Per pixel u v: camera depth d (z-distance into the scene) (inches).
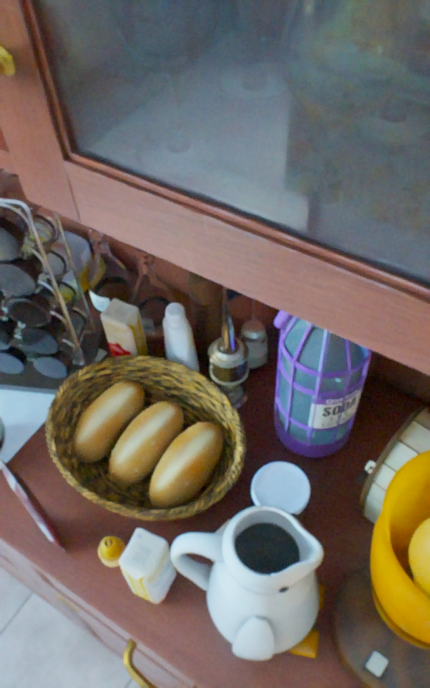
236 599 20.63
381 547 17.43
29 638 57.64
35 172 17.08
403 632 20.13
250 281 15.08
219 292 30.82
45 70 14.06
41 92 14.45
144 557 23.74
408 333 13.24
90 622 42.12
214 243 14.82
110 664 55.92
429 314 12.50
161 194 14.89
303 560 20.18
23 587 60.57
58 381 33.31
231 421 30.03
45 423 29.65
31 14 13.05
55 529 26.82
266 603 20.16
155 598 25.68
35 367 32.00
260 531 23.89
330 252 13.09
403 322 13.08
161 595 25.68
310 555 19.96
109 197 15.93
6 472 24.36
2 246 24.88
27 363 34.18
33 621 58.56
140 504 29.29
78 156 15.71
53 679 55.40
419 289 12.37
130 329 31.58
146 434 29.46
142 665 43.87
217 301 31.31
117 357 31.80
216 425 30.24
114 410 30.39
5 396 33.71
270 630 20.70
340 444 30.07
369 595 25.23
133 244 16.87
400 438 23.56
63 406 31.09
